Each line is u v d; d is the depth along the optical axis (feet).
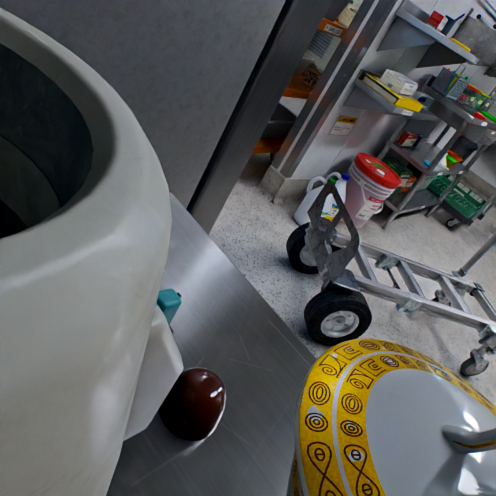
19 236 0.170
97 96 0.293
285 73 1.385
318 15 1.302
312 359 0.852
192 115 1.234
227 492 0.579
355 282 5.459
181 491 0.553
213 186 1.551
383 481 0.346
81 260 0.181
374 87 7.094
